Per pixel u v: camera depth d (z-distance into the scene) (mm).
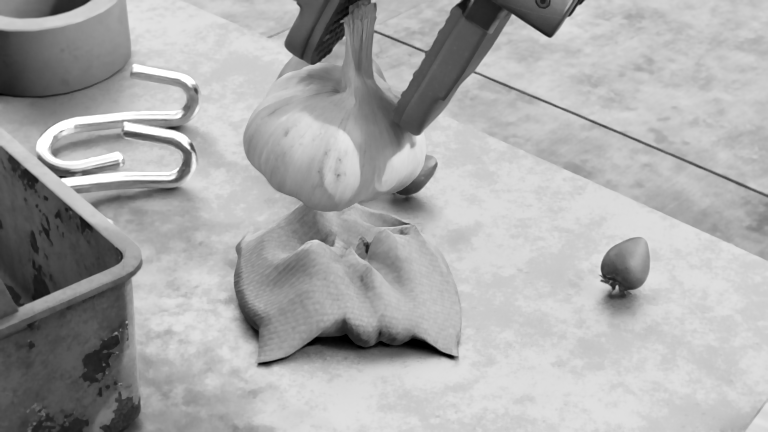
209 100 923
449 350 704
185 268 770
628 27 2963
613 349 706
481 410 671
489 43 488
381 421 666
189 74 954
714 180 2469
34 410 618
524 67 2823
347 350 710
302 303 709
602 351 705
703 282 750
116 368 638
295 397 681
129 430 663
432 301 720
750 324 719
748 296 739
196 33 1004
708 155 2537
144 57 976
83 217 648
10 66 924
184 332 724
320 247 720
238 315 735
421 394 681
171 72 877
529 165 850
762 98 2707
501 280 755
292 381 691
